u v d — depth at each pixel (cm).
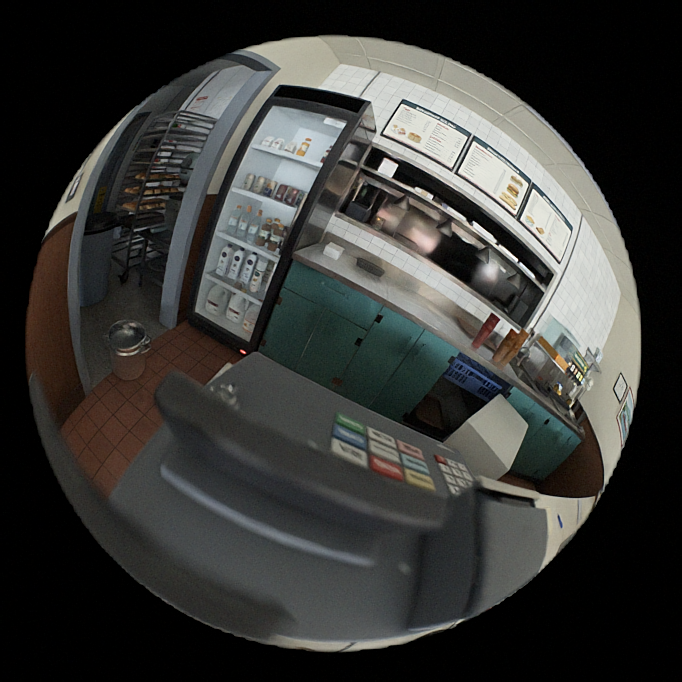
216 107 151.7
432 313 173.2
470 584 8.6
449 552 13.8
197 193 126.4
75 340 75.2
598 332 170.6
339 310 158.6
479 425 109.3
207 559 10.6
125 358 113.6
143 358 129.8
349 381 179.6
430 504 12.1
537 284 179.1
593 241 130.8
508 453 99.6
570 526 37.8
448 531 15.9
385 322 156.1
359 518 12.7
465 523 14.8
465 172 152.7
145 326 164.5
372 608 10.6
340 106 99.0
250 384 29.4
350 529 16.1
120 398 110.8
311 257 149.9
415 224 454.7
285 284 157.8
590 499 59.6
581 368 171.4
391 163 177.4
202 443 12.0
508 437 112.5
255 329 172.9
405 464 28.1
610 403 129.1
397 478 24.9
